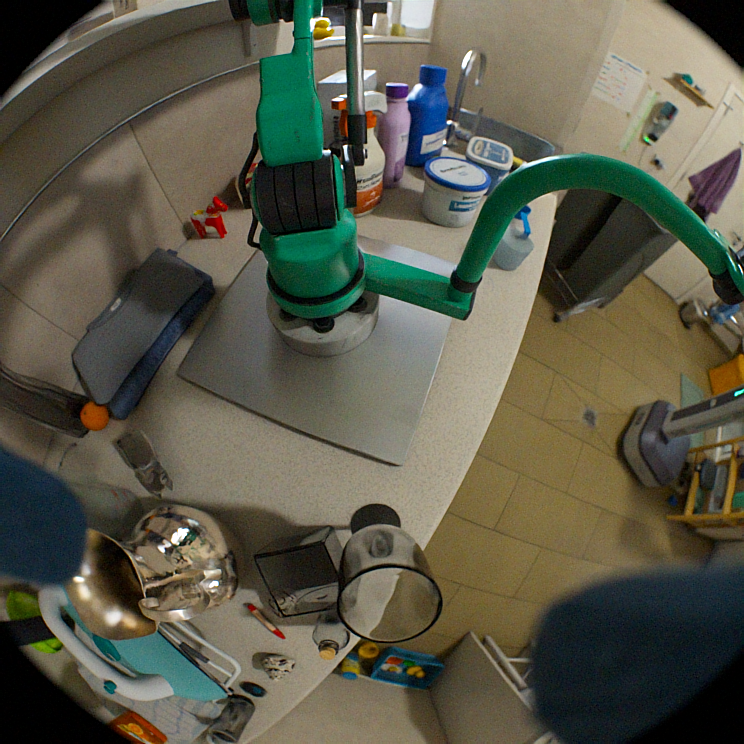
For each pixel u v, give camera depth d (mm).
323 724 308
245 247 450
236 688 167
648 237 777
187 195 392
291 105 128
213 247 450
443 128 505
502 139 872
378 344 375
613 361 1434
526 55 481
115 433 312
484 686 481
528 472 1178
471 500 1126
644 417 1147
